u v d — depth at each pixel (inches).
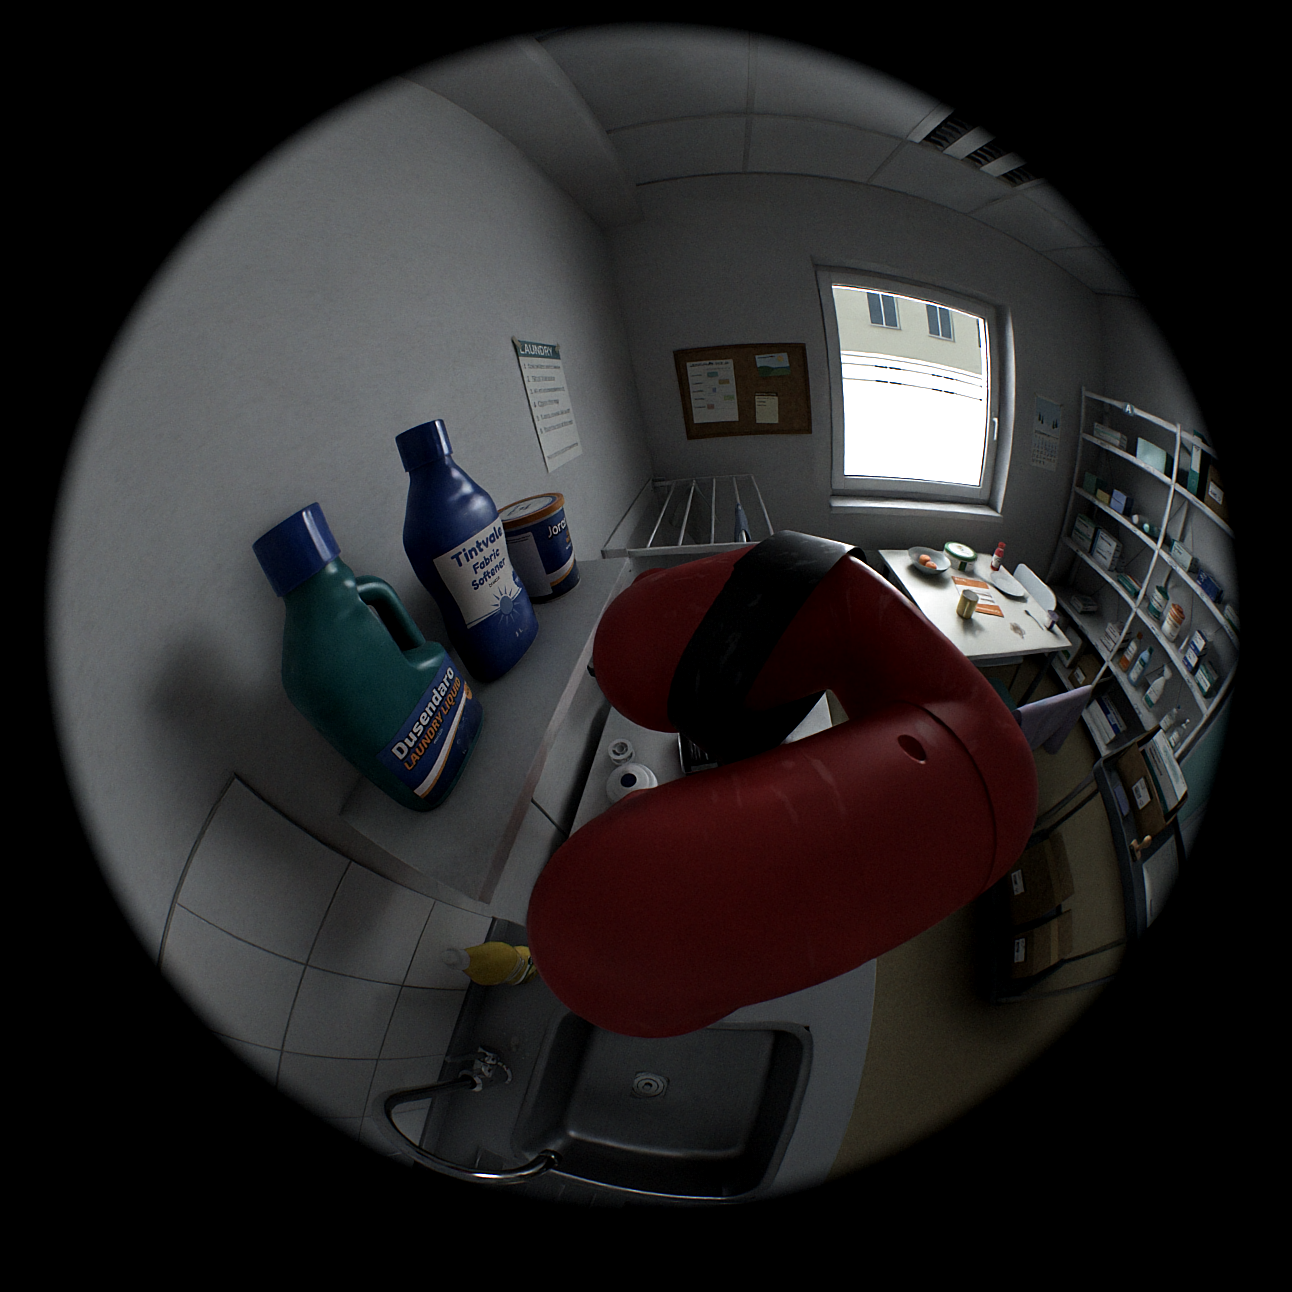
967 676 2.93
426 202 7.03
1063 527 39.36
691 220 31.75
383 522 12.12
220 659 5.09
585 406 33.22
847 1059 5.02
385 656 7.54
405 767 7.80
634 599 5.99
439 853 7.66
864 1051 5.04
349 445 9.70
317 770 8.28
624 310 45.55
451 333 13.73
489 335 16.96
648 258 38.21
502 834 8.23
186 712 3.52
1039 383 26.19
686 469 63.13
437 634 15.59
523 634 14.64
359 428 9.98
